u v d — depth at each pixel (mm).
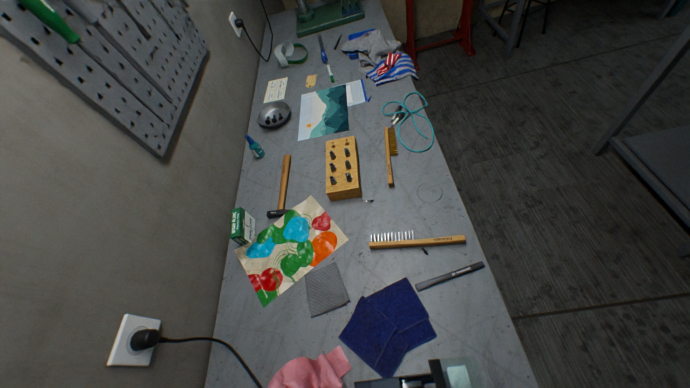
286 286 746
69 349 425
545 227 1529
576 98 1973
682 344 1143
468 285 644
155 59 718
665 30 2139
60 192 458
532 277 1407
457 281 654
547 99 2029
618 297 1280
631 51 2100
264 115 1181
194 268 719
